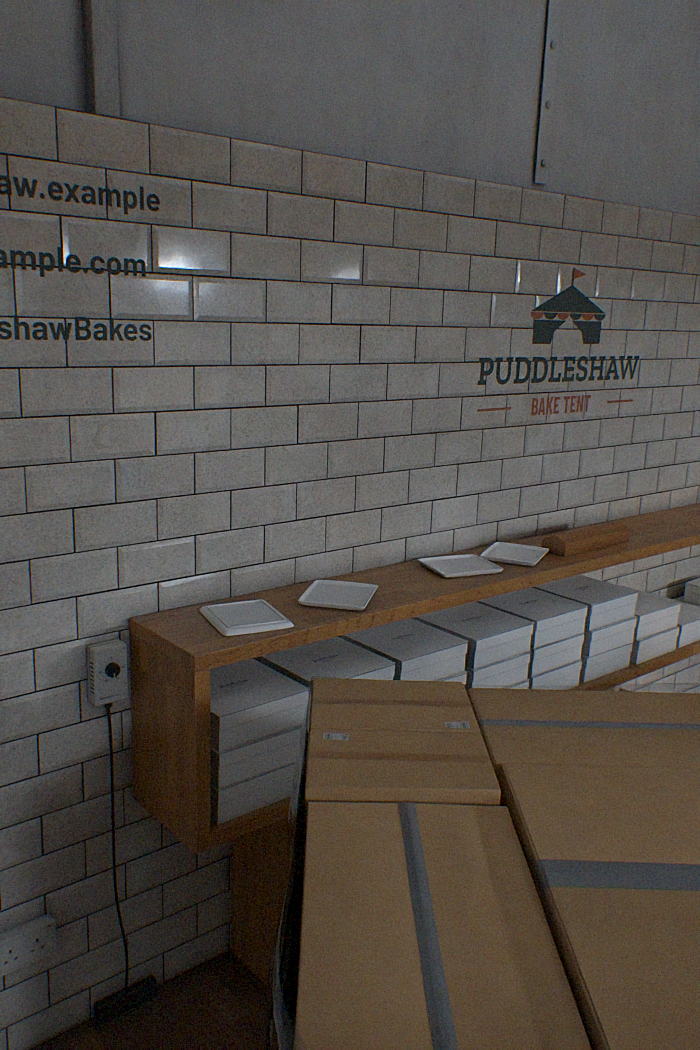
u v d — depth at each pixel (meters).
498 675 2.604
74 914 2.185
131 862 2.264
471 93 2.704
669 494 3.535
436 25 2.574
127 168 1.911
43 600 1.980
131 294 1.968
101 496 2.015
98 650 2.037
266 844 2.314
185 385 2.095
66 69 1.959
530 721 1.596
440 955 1.031
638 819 1.299
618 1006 0.947
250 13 2.202
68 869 2.150
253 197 2.112
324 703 1.628
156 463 2.086
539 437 2.957
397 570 2.573
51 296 1.860
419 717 1.592
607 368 3.122
